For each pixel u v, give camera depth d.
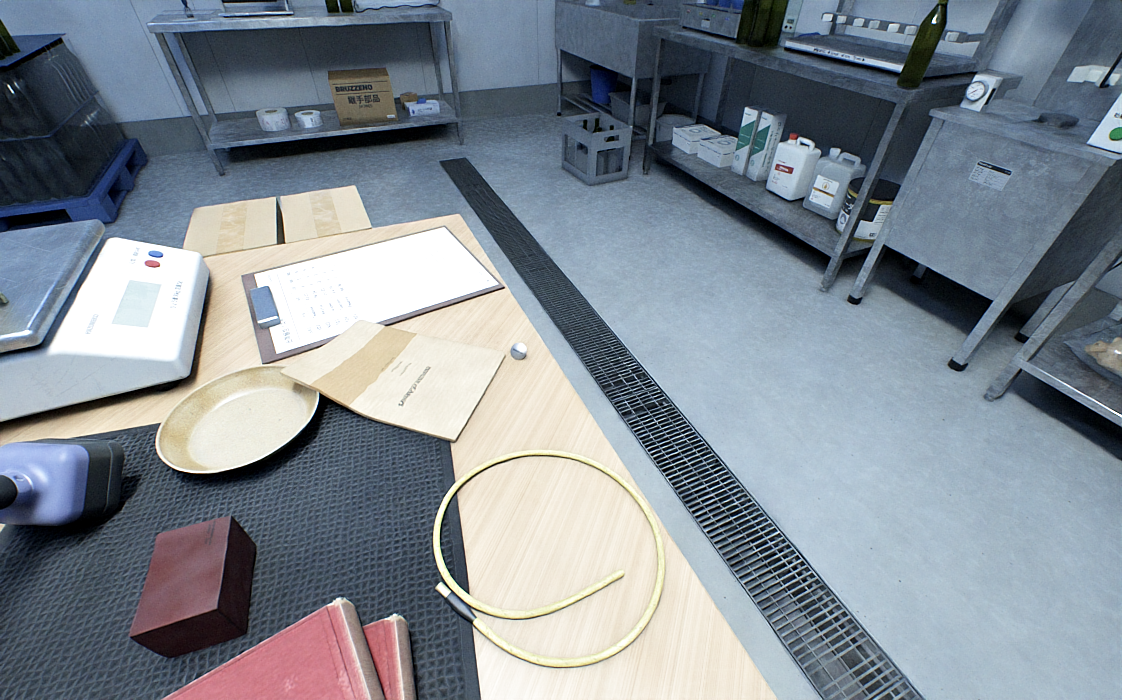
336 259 0.774
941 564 1.307
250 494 0.451
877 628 1.184
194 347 0.586
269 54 3.538
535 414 0.534
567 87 4.559
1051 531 1.384
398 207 2.968
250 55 3.498
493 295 0.710
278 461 0.480
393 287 0.714
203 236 1.038
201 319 0.658
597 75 4.059
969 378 1.865
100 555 0.406
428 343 0.618
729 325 2.103
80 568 0.397
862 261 2.535
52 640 0.357
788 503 1.443
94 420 0.521
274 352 0.602
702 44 2.551
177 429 0.491
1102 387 1.540
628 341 2.012
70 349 0.484
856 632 1.177
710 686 0.342
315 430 0.510
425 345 0.615
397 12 3.227
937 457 1.578
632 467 1.534
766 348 1.988
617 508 0.448
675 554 0.415
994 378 1.867
